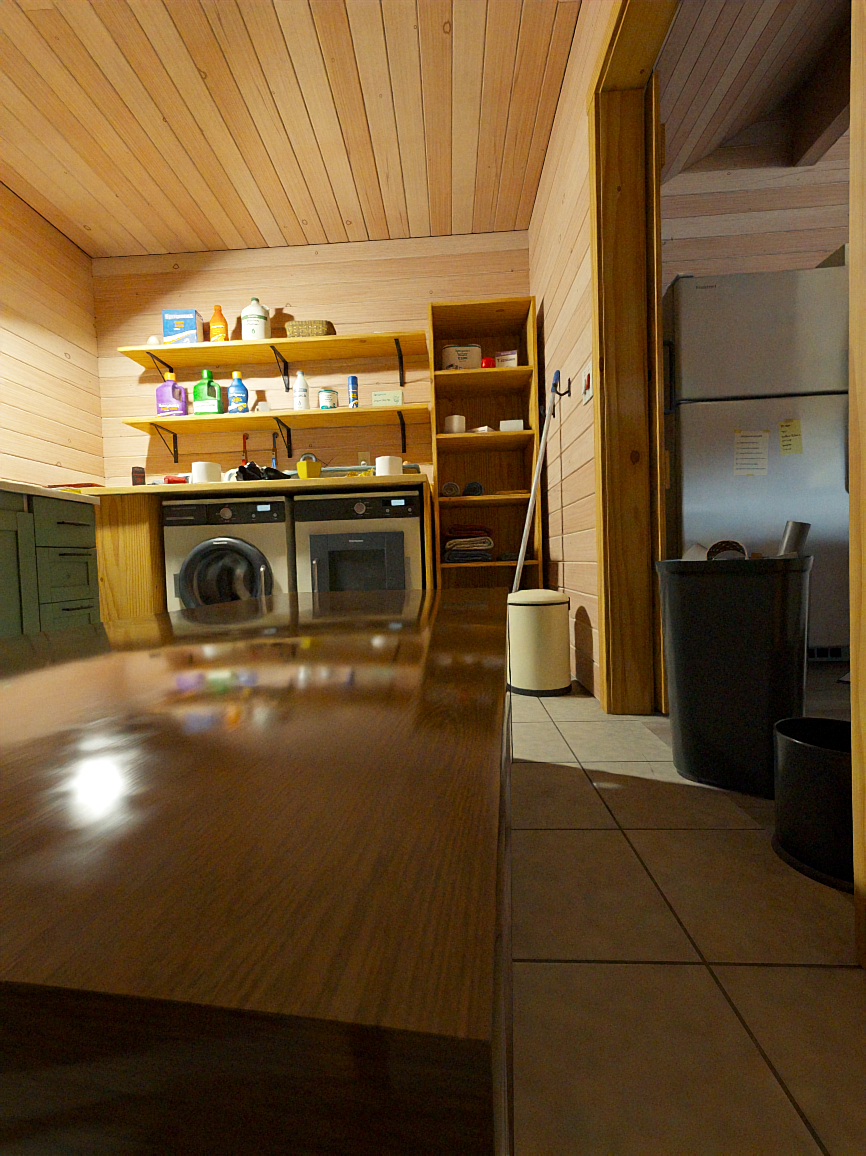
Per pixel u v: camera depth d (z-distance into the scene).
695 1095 0.474
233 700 0.278
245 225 2.721
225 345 2.679
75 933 0.104
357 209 2.625
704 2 1.724
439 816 0.145
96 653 0.456
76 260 2.844
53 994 0.091
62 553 1.985
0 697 0.305
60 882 0.121
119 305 2.966
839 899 0.728
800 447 2.087
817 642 2.110
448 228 2.798
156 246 2.876
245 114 2.062
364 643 0.458
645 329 1.546
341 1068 0.082
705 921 0.692
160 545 2.419
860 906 0.609
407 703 0.261
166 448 2.980
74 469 2.768
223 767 0.186
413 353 2.857
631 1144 0.437
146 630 0.615
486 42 1.811
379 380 2.901
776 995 0.576
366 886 0.115
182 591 2.332
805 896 0.736
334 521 2.332
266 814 0.150
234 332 2.936
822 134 2.553
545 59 1.880
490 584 2.896
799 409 2.083
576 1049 0.520
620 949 0.647
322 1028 0.082
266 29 1.745
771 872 0.792
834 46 2.467
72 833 0.143
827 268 2.061
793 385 2.081
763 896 0.738
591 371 1.663
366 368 2.902
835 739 0.884
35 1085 0.092
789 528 1.200
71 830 0.145
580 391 1.835
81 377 2.845
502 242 2.839
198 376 2.956
